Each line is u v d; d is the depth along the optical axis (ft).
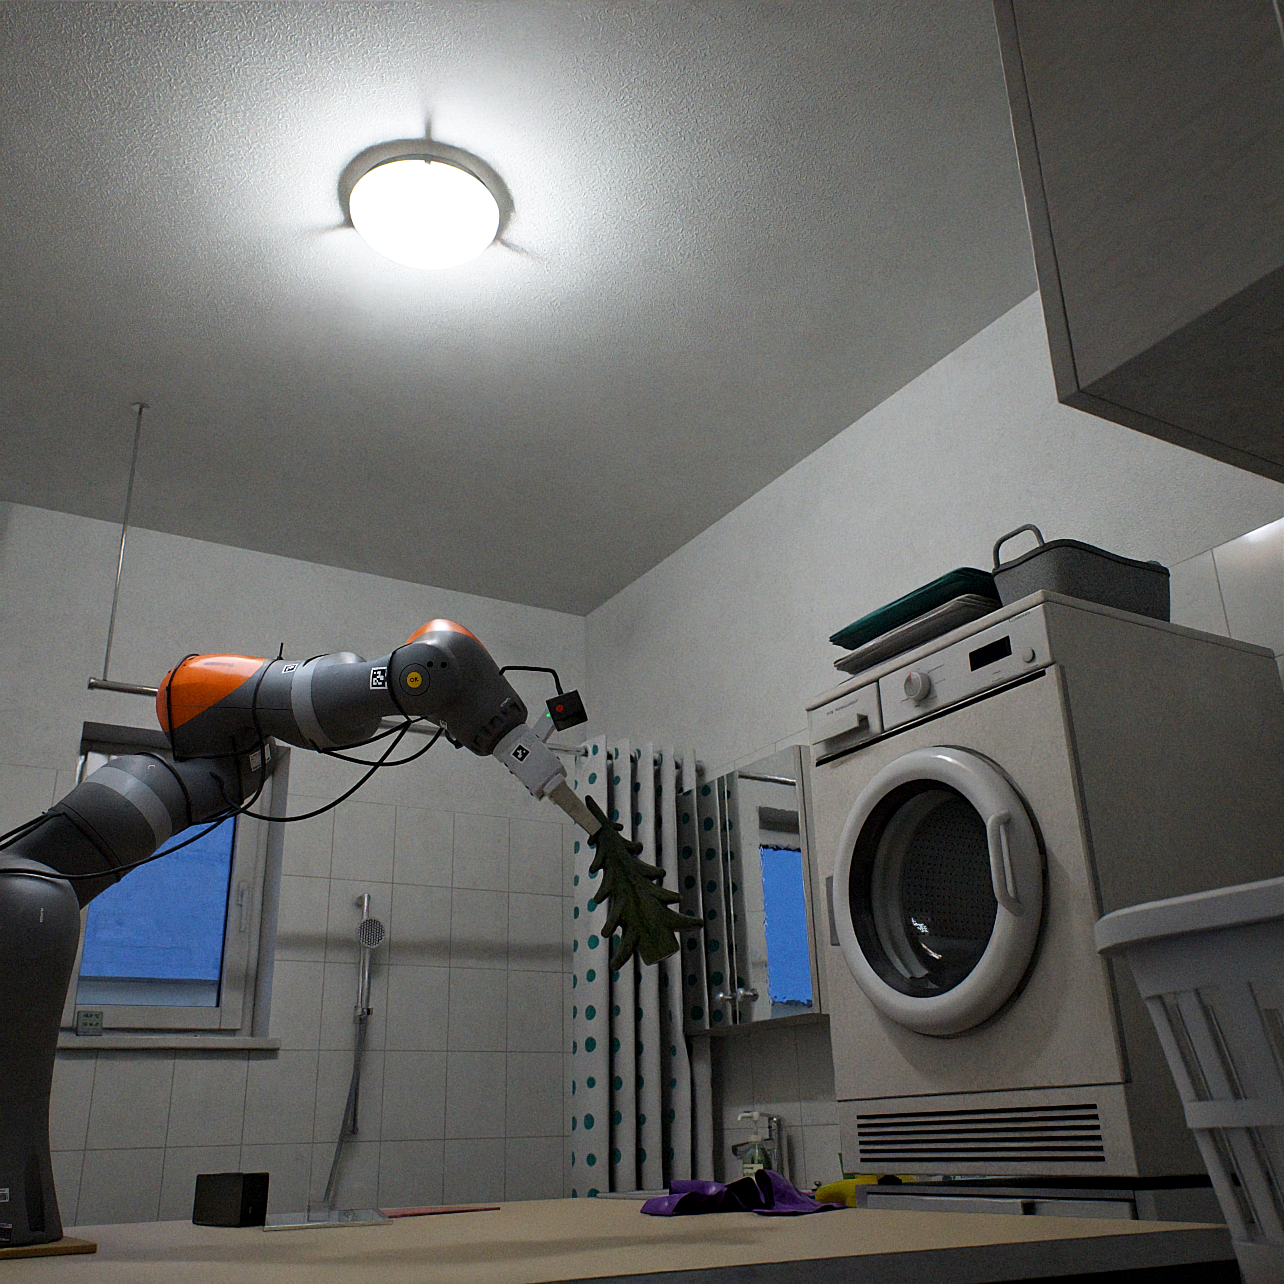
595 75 7.684
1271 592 7.630
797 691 11.526
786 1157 10.358
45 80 7.629
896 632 7.595
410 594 14.361
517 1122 12.982
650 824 11.857
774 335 10.194
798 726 11.426
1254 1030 2.335
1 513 12.350
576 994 11.296
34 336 9.961
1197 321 2.550
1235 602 7.826
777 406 11.178
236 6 7.170
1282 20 2.027
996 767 6.551
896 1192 6.745
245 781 6.191
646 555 13.928
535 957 13.679
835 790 7.593
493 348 10.254
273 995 12.162
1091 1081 5.718
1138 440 8.679
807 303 9.818
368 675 5.655
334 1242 4.781
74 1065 11.122
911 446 10.723
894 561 10.663
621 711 14.308
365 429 11.349
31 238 8.913
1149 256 2.669
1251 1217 5.716
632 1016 11.099
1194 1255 4.255
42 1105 5.027
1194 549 8.149
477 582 14.470
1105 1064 5.670
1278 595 7.588
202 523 12.947
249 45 7.420
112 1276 3.692
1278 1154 2.664
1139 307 2.668
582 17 7.292
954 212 8.907
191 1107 11.485
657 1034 11.168
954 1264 3.747
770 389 10.922
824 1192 7.746
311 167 8.335
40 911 5.059
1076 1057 5.807
